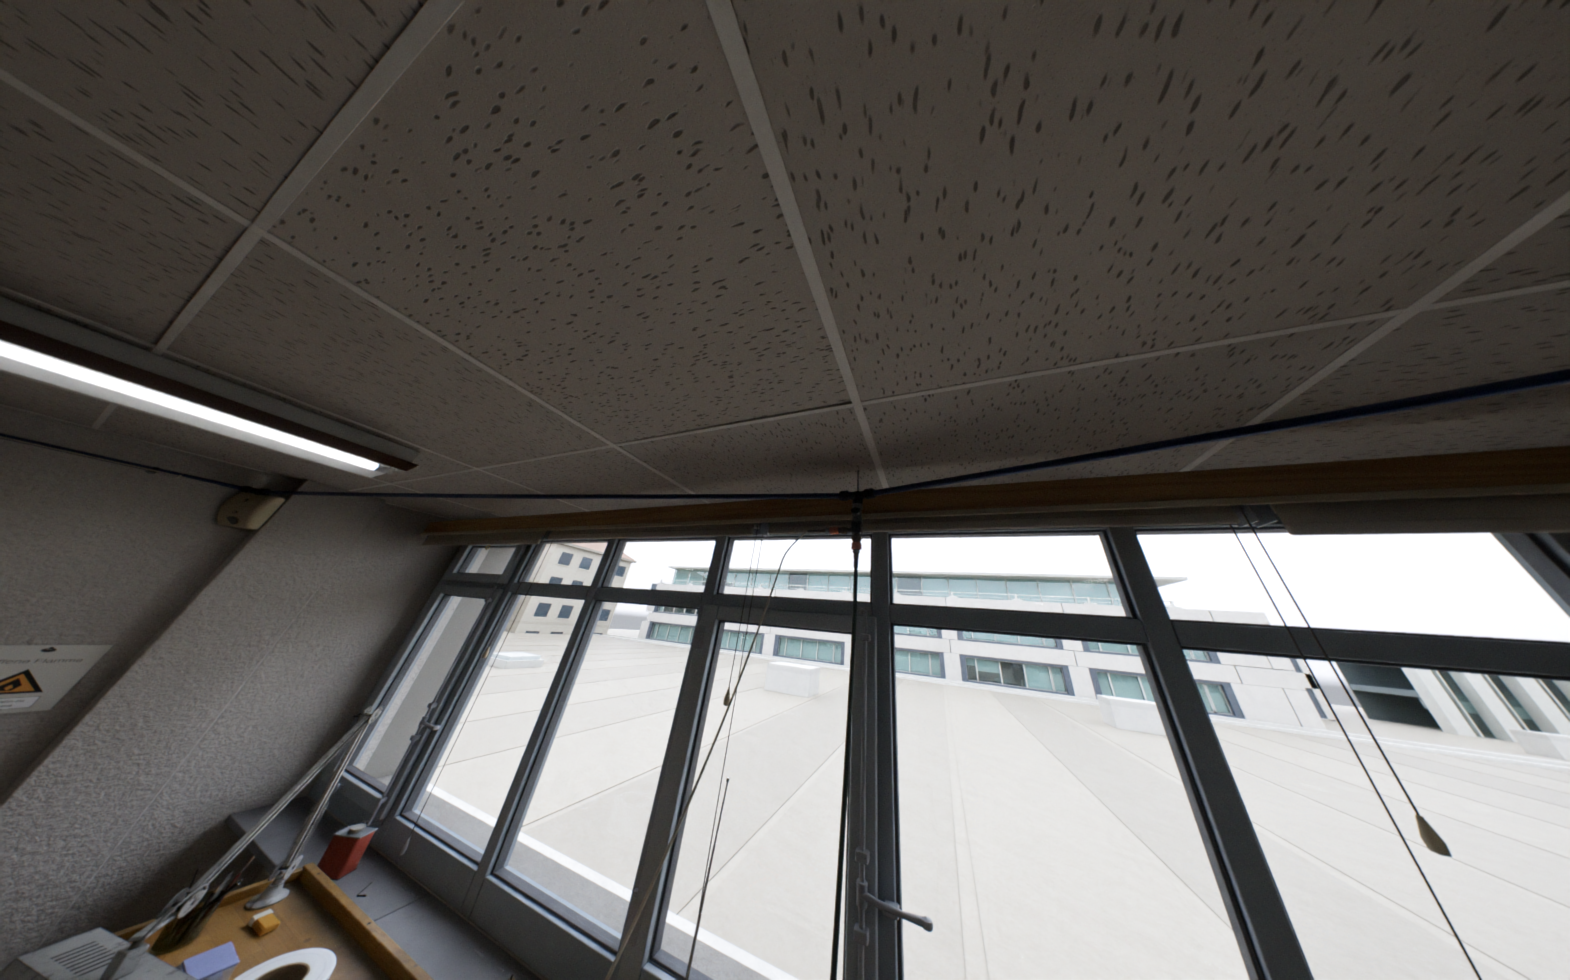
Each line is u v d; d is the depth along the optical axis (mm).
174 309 597
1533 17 226
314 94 316
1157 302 427
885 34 256
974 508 817
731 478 1069
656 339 562
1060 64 261
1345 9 229
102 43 298
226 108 332
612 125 320
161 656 1197
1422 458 578
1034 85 272
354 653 1645
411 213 410
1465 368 474
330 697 1571
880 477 962
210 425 850
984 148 309
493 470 1192
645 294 485
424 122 330
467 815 1462
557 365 644
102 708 1107
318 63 297
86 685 1125
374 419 914
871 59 268
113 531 1181
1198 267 385
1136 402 595
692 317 515
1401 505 579
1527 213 317
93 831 1082
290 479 1518
